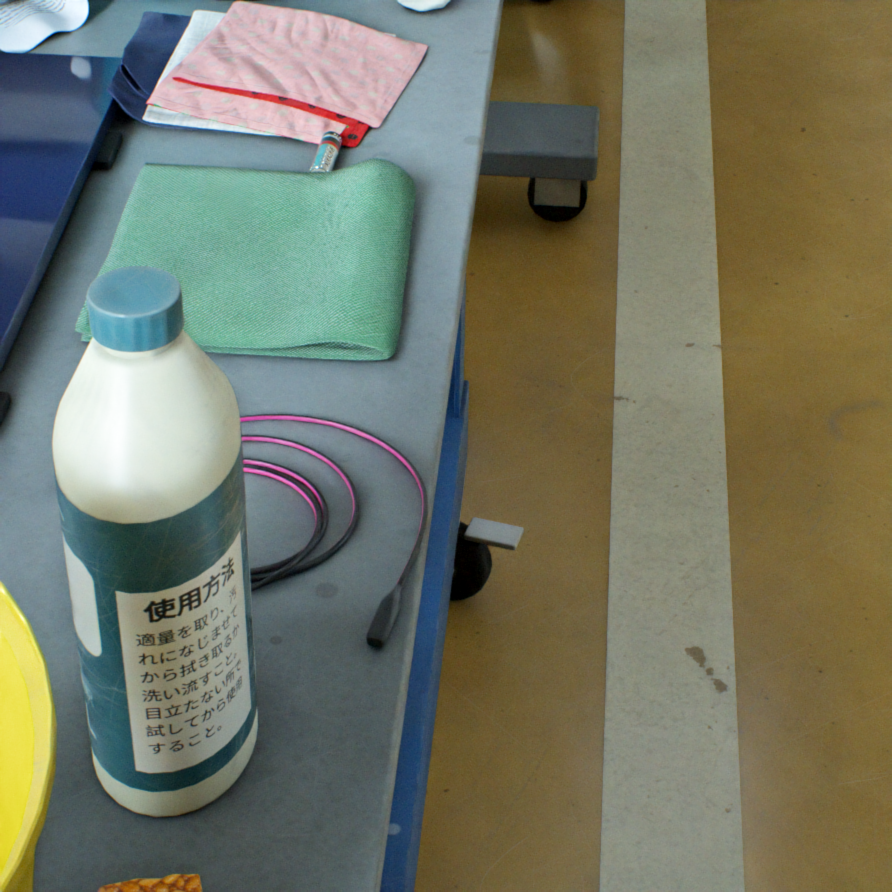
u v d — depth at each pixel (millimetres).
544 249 2692
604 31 3210
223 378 825
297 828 890
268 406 1137
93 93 1382
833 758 1963
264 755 925
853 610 2133
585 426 2383
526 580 2164
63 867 871
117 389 782
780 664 2067
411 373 1164
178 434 787
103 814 895
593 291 2613
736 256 2685
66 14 1525
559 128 2684
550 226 2738
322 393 1147
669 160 2882
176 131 1386
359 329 1170
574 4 3287
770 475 2314
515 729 1989
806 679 2050
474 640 2089
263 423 1124
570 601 2139
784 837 1882
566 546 2210
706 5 3291
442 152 1368
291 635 988
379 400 1143
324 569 1028
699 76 3089
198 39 1468
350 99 1407
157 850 879
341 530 1052
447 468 1932
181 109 1391
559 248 2694
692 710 2010
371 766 920
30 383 1151
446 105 1421
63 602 1005
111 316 769
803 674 2055
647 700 2021
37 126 1344
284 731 937
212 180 1300
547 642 2088
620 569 2178
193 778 880
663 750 1967
